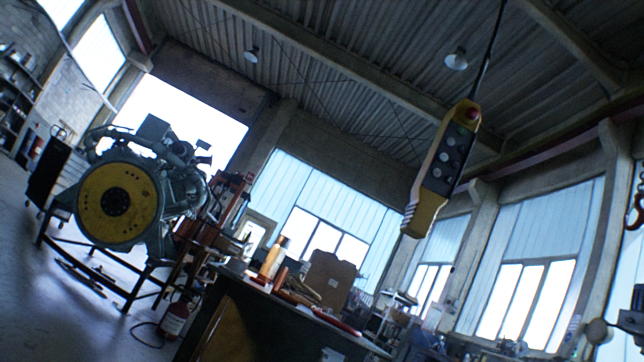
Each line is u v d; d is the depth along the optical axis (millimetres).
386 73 8649
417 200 848
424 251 11160
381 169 12542
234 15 9499
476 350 6384
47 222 3001
